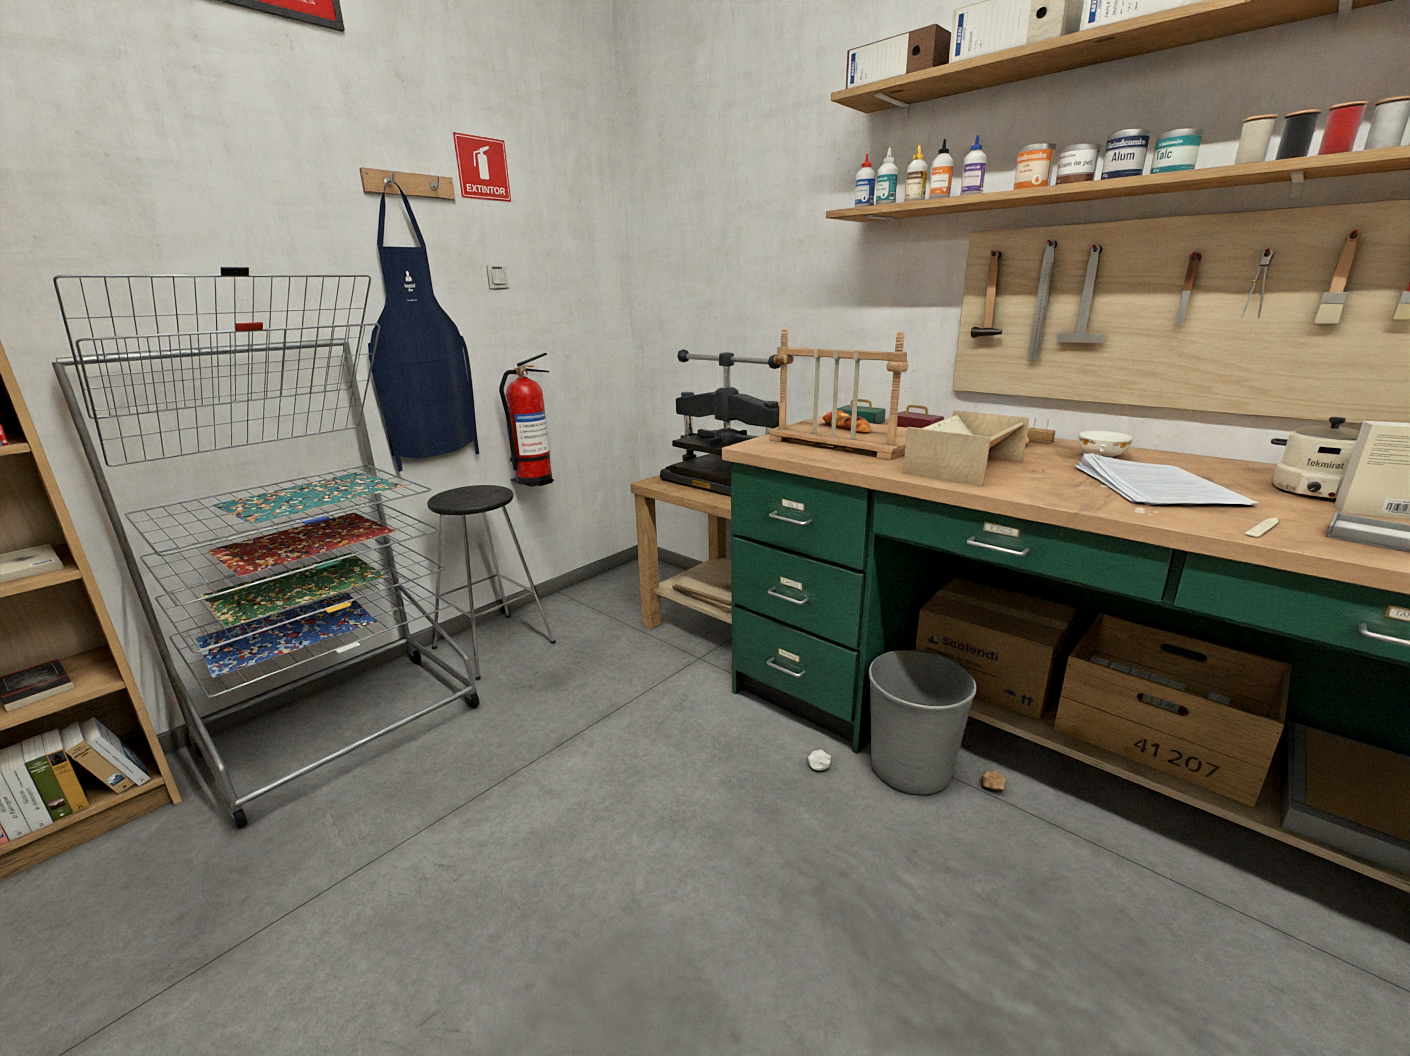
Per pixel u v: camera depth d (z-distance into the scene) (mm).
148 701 1987
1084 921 1434
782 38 2202
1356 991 1280
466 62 2268
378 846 1676
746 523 1983
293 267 2019
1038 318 1871
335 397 2191
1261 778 1491
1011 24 1582
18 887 1583
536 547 2958
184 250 1818
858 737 1942
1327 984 1294
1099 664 1675
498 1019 1269
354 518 2082
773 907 1484
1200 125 1565
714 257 2649
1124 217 1713
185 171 1783
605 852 1641
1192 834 1651
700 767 1925
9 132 1535
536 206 2586
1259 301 1561
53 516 1724
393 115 2134
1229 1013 1248
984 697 1931
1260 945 1373
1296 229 1486
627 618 2815
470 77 2289
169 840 1711
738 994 1303
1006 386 2002
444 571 2639
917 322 2161
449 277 2389
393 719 2180
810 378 2501
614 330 3018
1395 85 1350
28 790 1597
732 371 2751
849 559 1762
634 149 2774
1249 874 1537
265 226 1943
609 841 1674
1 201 1549
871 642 1853
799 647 1977
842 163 2183
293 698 2289
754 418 2306
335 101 2006
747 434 2792
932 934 1413
